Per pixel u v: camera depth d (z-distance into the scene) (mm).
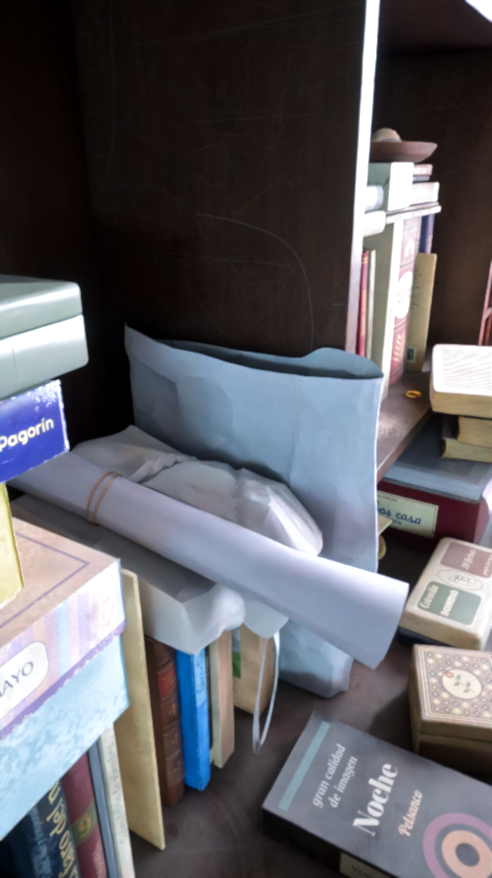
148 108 512
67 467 472
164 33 481
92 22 509
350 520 542
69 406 607
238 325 545
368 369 494
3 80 475
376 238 761
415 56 932
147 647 461
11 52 476
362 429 506
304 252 489
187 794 544
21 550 270
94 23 508
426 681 583
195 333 572
